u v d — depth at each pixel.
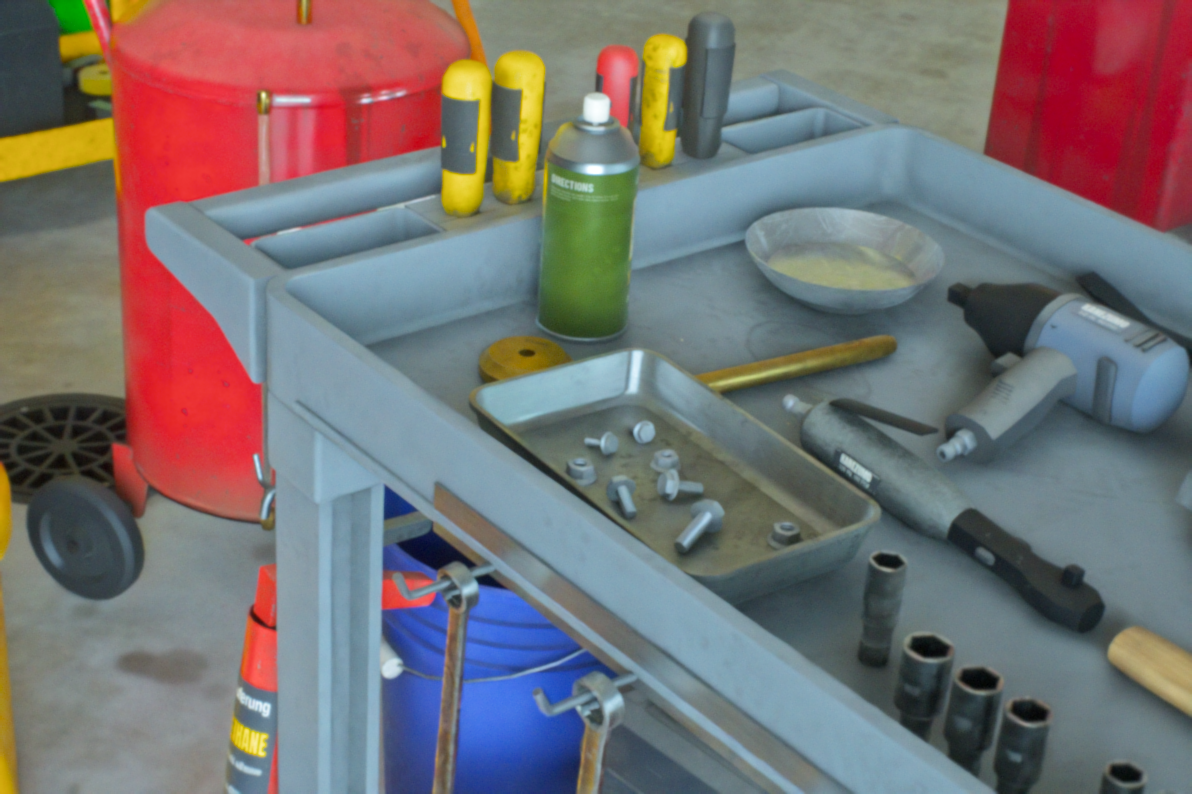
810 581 1.205
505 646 1.884
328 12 2.199
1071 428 1.393
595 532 1.125
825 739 1.014
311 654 1.464
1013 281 1.599
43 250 3.286
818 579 1.207
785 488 1.260
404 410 1.252
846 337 1.493
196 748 2.213
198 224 1.441
